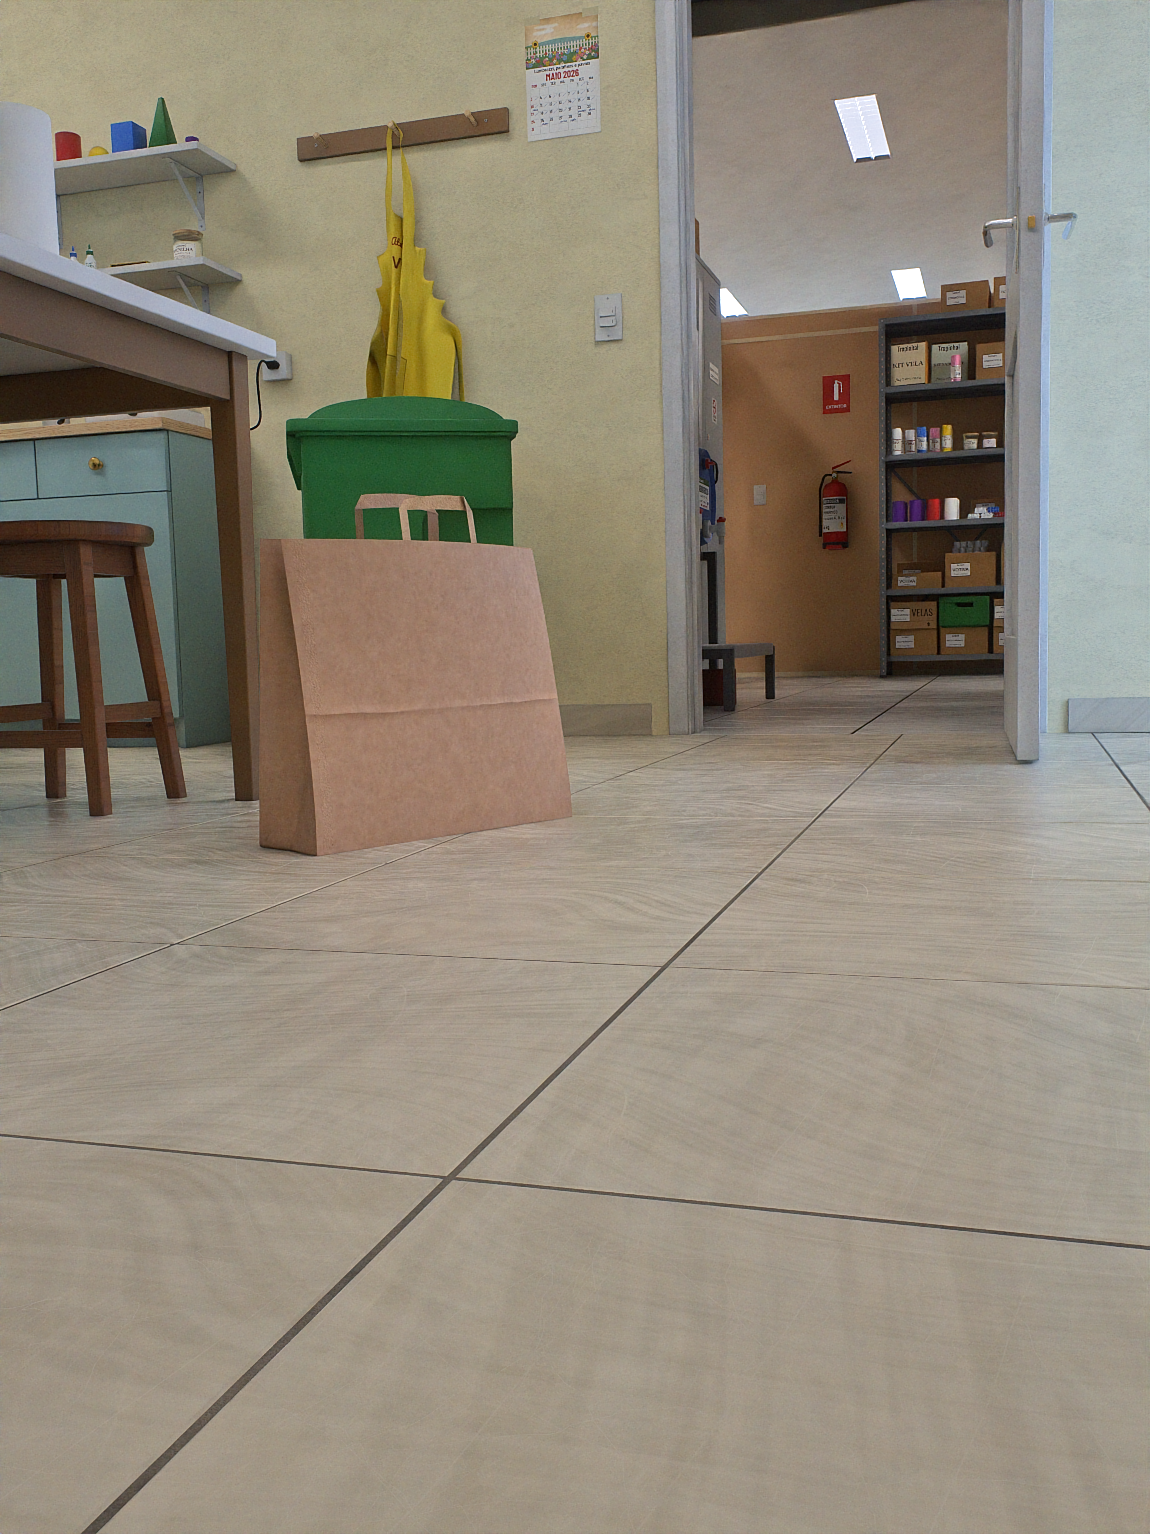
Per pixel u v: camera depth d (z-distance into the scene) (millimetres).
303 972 1124
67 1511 429
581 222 3673
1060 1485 429
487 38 3701
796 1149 711
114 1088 840
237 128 3941
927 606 7836
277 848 1808
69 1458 457
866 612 8327
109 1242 622
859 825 1890
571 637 3792
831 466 8306
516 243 3731
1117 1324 526
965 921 1253
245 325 3993
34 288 1854
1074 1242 596
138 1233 630
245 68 3916
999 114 8898
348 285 3887
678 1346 517
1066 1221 617
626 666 3753
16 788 2729
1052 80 3293
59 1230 636
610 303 3663
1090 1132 724
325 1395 490
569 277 3697
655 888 1458
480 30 3705
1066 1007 962
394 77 3788
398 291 3786
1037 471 2615
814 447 8325
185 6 3952
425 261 3813
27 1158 728
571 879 1526
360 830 1788
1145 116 3253
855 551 8312
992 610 8112
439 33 3739
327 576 1768
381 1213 644
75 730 2245
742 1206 644
